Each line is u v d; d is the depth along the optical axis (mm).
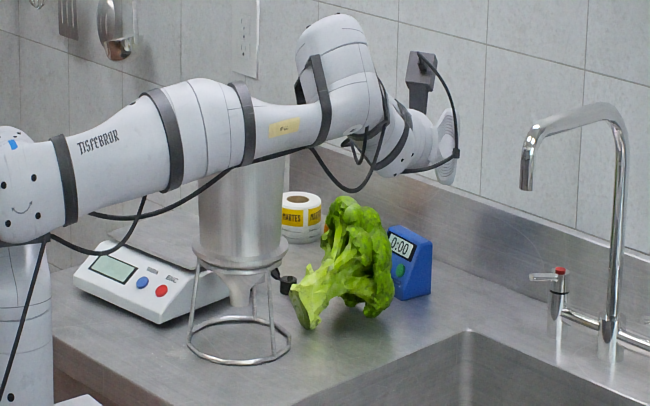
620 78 2278
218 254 2150
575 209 2373
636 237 2295
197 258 2189
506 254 2461
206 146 1750
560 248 2378
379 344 2245
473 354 2312
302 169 2794
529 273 2431
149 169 1727
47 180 1676
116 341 2223
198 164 1754
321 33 1819
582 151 2348
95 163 1698
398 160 2126
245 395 2073
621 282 2200
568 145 2366
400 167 2140
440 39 2532
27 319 1714
